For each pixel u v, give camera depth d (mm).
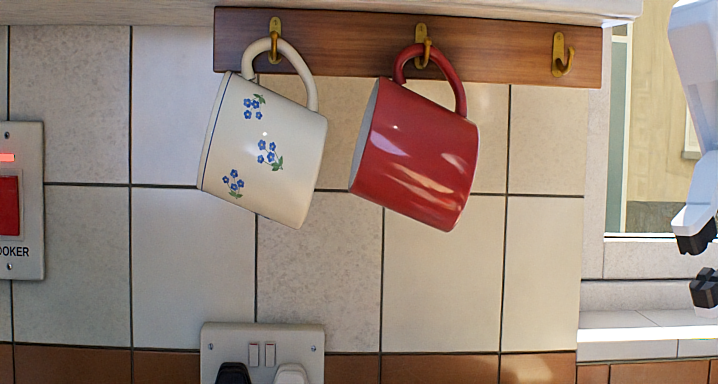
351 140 865
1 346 847
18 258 830
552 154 887
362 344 885
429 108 609
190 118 847
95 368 859
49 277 846
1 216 817
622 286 1061
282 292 872
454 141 601
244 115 583
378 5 601
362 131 665
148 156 846
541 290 899
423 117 601
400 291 884
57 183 843
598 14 596
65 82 831
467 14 635
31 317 848
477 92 873
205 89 846
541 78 661
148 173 847
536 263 896
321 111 859
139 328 860
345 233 873
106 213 846
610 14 590
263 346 844
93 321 855
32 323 848
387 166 593
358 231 874
